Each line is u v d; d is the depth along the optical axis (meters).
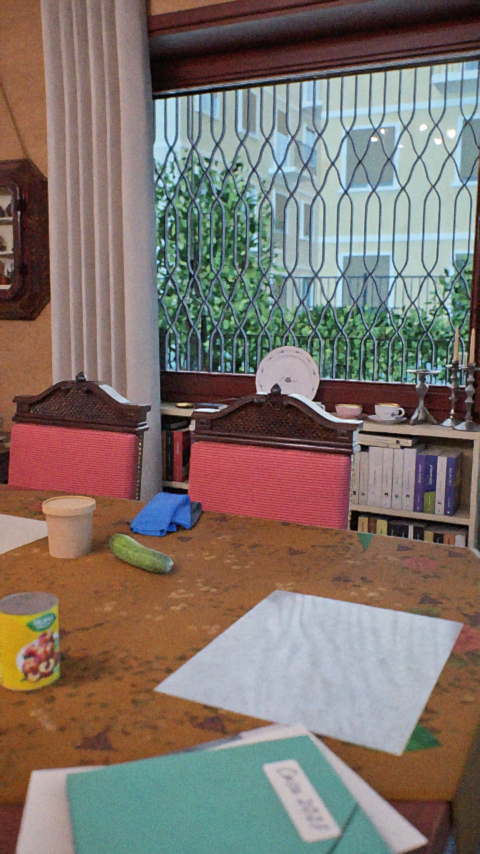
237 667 1.032
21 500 1.913
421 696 0.961
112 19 2.750
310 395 2.916
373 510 2.751
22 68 3.074
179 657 1.062
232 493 1.930
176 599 1.274
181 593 1.302
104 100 2.834
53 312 2.987
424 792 0.770
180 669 1.024
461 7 2.493
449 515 2.646
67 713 0.912
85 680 0.993
